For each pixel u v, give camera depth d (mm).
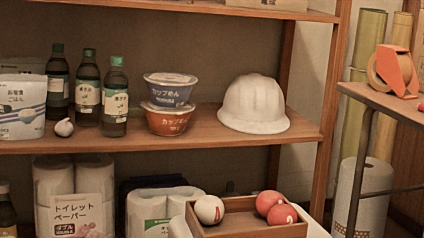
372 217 1611
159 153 1716
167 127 1338
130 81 1612
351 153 1947
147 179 1566
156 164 1716
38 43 1419
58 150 1135
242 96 1546
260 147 1947
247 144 1438
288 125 1614
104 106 1249
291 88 1975
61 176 1215
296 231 1209
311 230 1295
